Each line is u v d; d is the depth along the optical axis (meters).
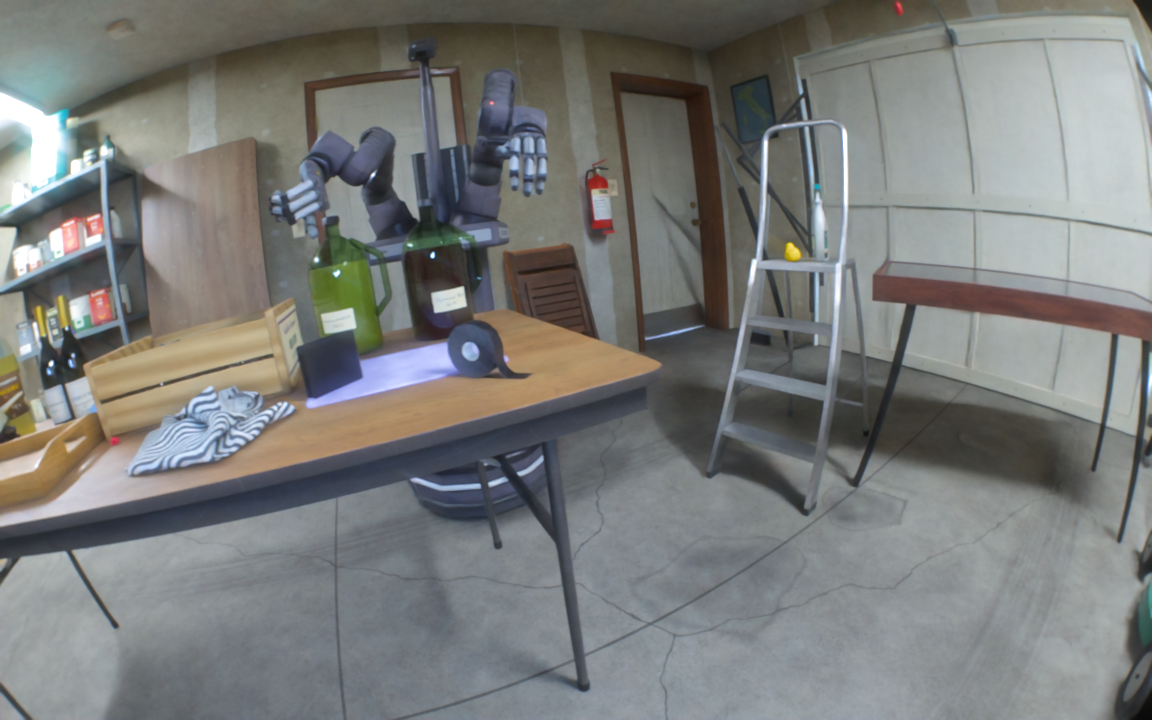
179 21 1.210
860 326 1.447
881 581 0.908
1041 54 0.870
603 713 0.749
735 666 0.805
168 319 1.785
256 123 1.937
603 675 0.851
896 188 2.066
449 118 2.411
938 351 2.051
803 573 1.032
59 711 0.394
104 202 1.353
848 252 2.535
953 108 1.525
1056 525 0.752
